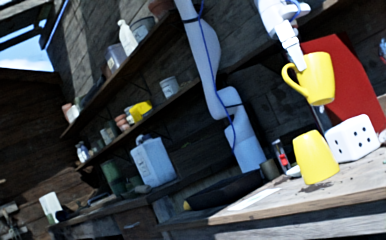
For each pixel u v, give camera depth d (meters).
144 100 2.850
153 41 2.253
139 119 2.648
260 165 1.412
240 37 1.934
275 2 1.086
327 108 1.208
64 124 4.109
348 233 0.835
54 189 3.914
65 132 3.787
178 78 2.444
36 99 4.048
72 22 3.408
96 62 3.273
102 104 3.284
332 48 1.317
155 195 1.702
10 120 3.892
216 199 1.338
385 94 1.405
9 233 3.597
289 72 1.761
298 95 1.771
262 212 1.007
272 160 1.406
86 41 3.301
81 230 2.736
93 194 3.826
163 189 1.723
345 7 1.405
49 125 4.044
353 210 0.806
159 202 1.700
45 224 3.800
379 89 1.453
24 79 3.893
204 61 1.457
